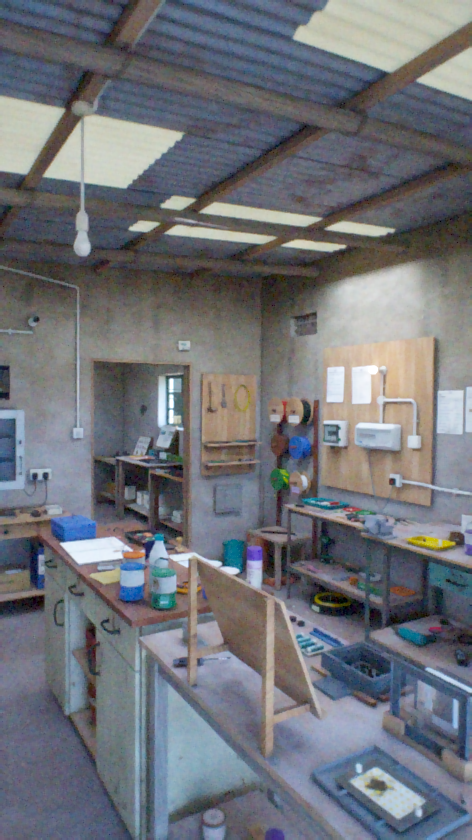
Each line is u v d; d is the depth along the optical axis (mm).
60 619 2956
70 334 4957
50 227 3801
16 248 3817
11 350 4715
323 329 5105
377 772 1216
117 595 2237
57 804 2369
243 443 5693
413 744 1326
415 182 3137
